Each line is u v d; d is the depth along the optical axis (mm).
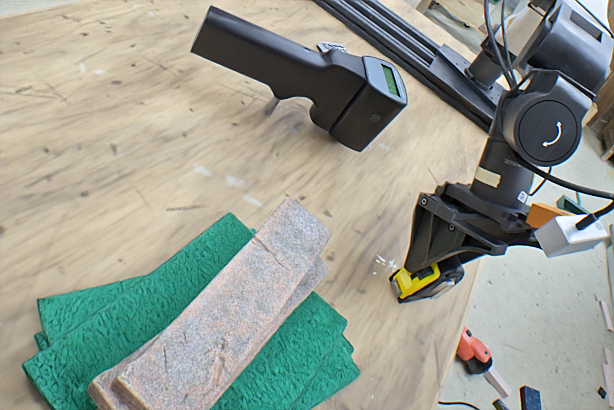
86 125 461
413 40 968
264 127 583
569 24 395
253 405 275
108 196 403
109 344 275
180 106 549
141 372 217
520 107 341
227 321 265
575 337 1334
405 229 528
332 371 327
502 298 1398
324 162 575
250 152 535
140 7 683
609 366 1235
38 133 424
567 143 319
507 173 386
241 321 269
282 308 311
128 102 515
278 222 354
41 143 416
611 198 299
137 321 298
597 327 1412
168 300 323
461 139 770
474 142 781
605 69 368
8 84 454
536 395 1051
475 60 892
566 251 314
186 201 438
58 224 357
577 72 378
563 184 319
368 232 501
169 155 478
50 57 516
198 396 217
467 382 1063
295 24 858
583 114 318
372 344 376
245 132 560
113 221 384
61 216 364
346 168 582
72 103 476
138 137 480
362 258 465
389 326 400
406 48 914
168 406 206
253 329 267
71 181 398
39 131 426
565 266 1677
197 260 364
